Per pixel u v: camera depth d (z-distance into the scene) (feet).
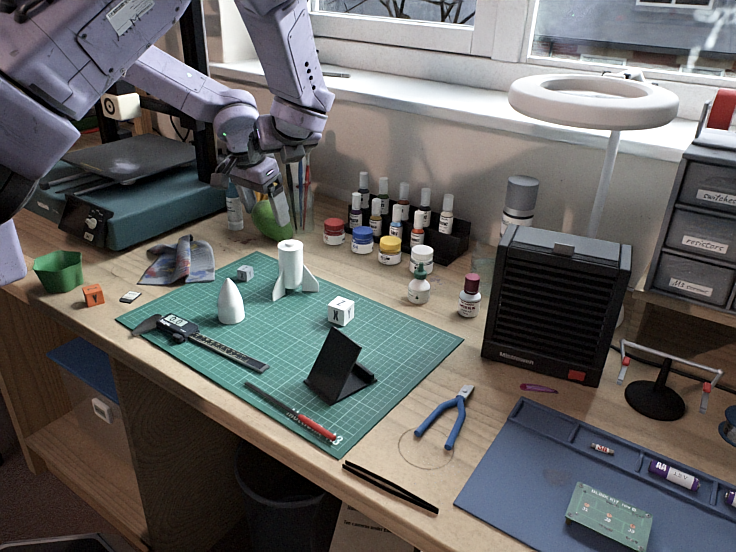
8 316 4.484
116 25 1.467
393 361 2.678
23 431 4.891
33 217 3.993
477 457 2.196
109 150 4.165
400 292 3.239
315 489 4.848
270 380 2.541
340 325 2.924
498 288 2.514
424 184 3.956
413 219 3.850
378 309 3.062
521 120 3.275
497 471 2.128
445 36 4.068
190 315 2.971
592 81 2.068
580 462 2.176
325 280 3.316
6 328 4.500
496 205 3.697
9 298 4.447
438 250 3.665
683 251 2.527
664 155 2.906
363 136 4.102
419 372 2.613
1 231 1.875
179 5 1.583
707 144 2.436
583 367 2.517
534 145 3.402
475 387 2.548
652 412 2.397
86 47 1.439
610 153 2.840
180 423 3.832
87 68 1.485
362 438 2.266
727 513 1.979
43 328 4.753
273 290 3.086
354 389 2.482
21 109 1.367
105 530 4.682
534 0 3.633
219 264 3.472
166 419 3.712
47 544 3.666
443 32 4.065
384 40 4.359
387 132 3.970
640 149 2.960
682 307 2.594
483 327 2.956
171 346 2.739
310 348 2.750
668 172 3.041
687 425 2.378
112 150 4.167
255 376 2.562
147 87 3.087
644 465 2.173
